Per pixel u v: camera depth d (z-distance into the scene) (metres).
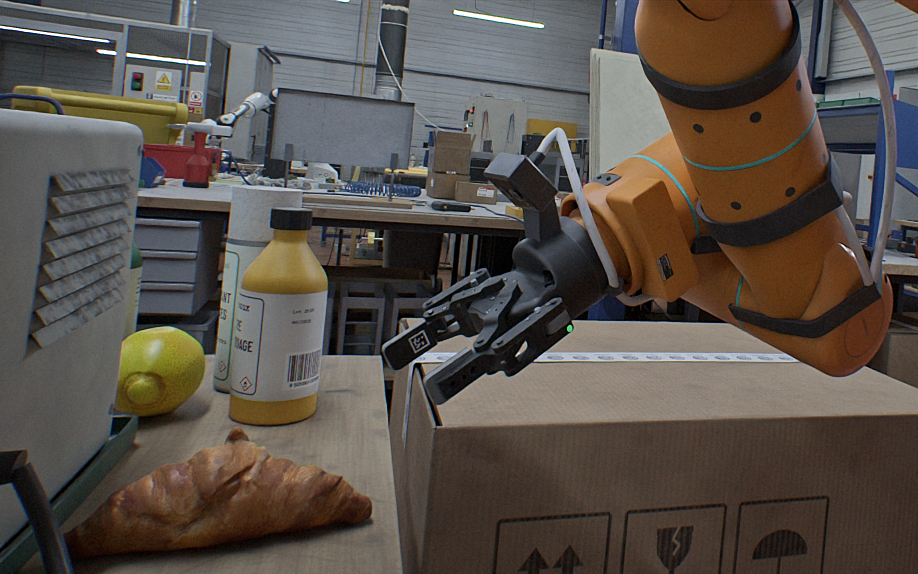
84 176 0.461
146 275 2.930
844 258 0.597
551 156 4.667
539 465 0.840
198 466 0.469
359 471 0.598
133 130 0.562
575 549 0.856
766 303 0.616
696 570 0.910
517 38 14.651
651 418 0.891
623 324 1.420
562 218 0.622
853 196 2.942
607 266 0.595
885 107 0.565
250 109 4.897
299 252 0.695
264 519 0.473
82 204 0.455
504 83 14.581
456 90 14.285
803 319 0.613
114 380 0.573
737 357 1.233
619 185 0.626
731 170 0.533
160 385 0.652
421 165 13.190
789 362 1.241
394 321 3.356
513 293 0.574
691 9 0.459
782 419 0.948
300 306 0.682
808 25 11.168
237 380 0.676
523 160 0.573
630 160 0.659
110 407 0.571
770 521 0.945
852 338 0.621
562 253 0.590
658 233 0.598
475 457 0.815
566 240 0.598
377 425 0.701
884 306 0.643
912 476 1.020
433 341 0.605
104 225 0.513
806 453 0.961
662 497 0.892
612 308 3.055
